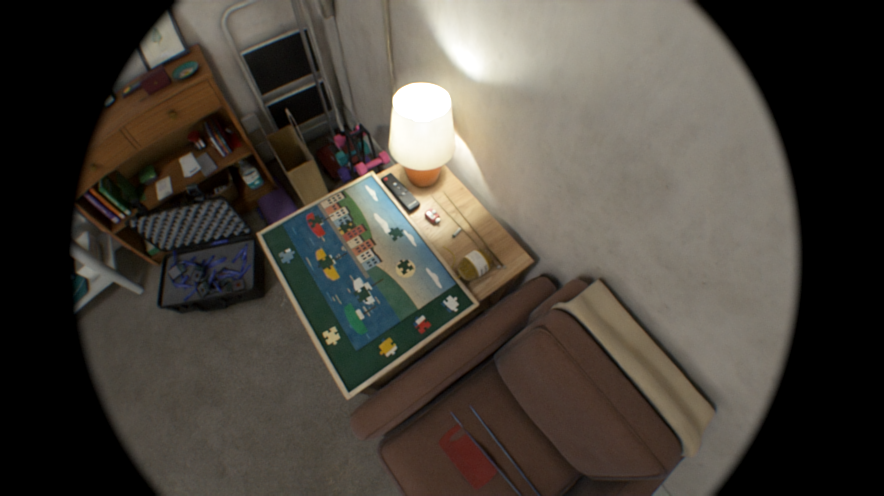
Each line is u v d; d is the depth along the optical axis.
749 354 0.546
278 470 1.212
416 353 1.271
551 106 0.673
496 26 0.667
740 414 0.621
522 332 0.808
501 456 0.902
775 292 0.448
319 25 1.482
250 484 1.180
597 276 0.848
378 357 0.847
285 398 1.339
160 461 1.179
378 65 1.252
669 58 0.423
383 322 0.886
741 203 0.443
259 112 1.649
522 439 0.918
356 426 0.786
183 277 1.422
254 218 1.729
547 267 1.033
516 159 0.873
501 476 0.880
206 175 1.397
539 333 0.741
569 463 0.888
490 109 0.848
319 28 1.495
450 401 0.969
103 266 1.251
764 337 0.500
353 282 0.935
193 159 1.437
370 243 0.992
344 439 1.279
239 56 1.330
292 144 1.740
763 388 0.536
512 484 0.868
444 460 0.886
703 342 0.643
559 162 0.746
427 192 1.095
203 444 1.233
